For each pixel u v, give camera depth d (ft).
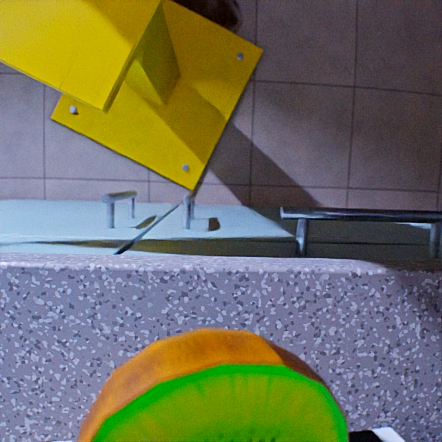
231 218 2.091
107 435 0.190
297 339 0.674
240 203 3.595
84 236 1.287
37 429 0.664
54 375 0.652
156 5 0.780
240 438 0.212
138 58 2.052
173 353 0.219
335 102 3.527
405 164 3.654
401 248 1.260
